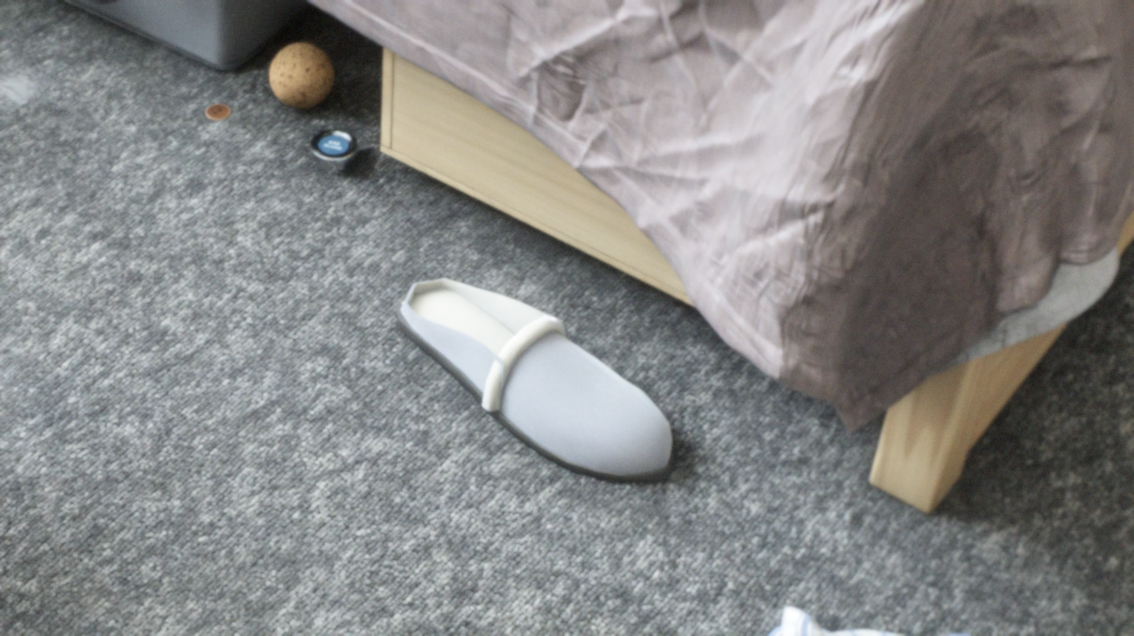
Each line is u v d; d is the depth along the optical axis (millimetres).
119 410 1988
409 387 1999
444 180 2136
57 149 2226
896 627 1809
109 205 2169
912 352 1729
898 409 1835
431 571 1859
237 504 1912
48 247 2131
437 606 1834
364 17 1896
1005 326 1668
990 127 1567
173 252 2122
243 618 1830
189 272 2104
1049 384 1987
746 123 1652
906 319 1712
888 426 1854
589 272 2093
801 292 1610
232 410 1985
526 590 1843
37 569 1869
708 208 1695
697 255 1704
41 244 2134
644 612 1826
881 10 1511
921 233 1648
